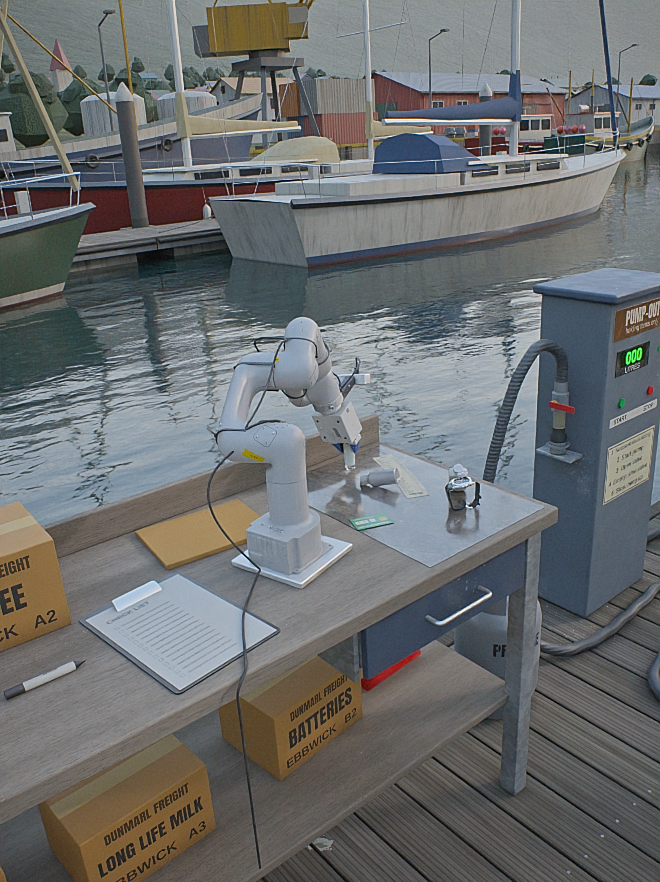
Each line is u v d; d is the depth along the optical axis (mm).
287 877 1825
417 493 1833
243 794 1667
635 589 2897
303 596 1447
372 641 1458
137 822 1428
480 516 1706
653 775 2048
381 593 1442
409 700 1923
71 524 1631
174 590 1483
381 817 1978
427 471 1951
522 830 1913
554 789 2029
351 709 1835
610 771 2072
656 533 3218
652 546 3180
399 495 1830
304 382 1590
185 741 1829
